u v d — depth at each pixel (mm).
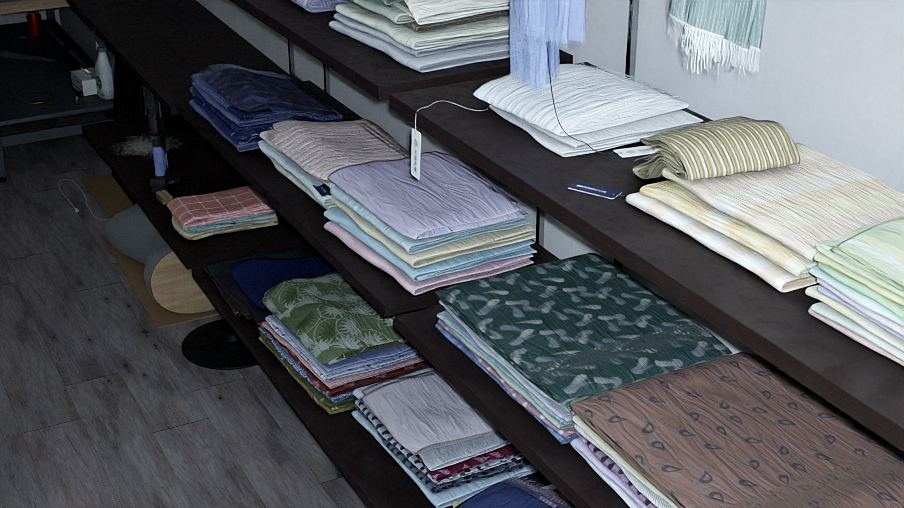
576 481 1615
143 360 3554
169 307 3730
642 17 1870
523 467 2396
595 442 1628
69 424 3257
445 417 2370
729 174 1433
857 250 1166
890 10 1439
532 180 1551
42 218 4463
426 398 2431
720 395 1656
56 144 5147
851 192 1402
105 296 3913
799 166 1475
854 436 1567
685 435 1570
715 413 1617
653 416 1604
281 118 2755
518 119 1733
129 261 4131
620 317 1868
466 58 2008
